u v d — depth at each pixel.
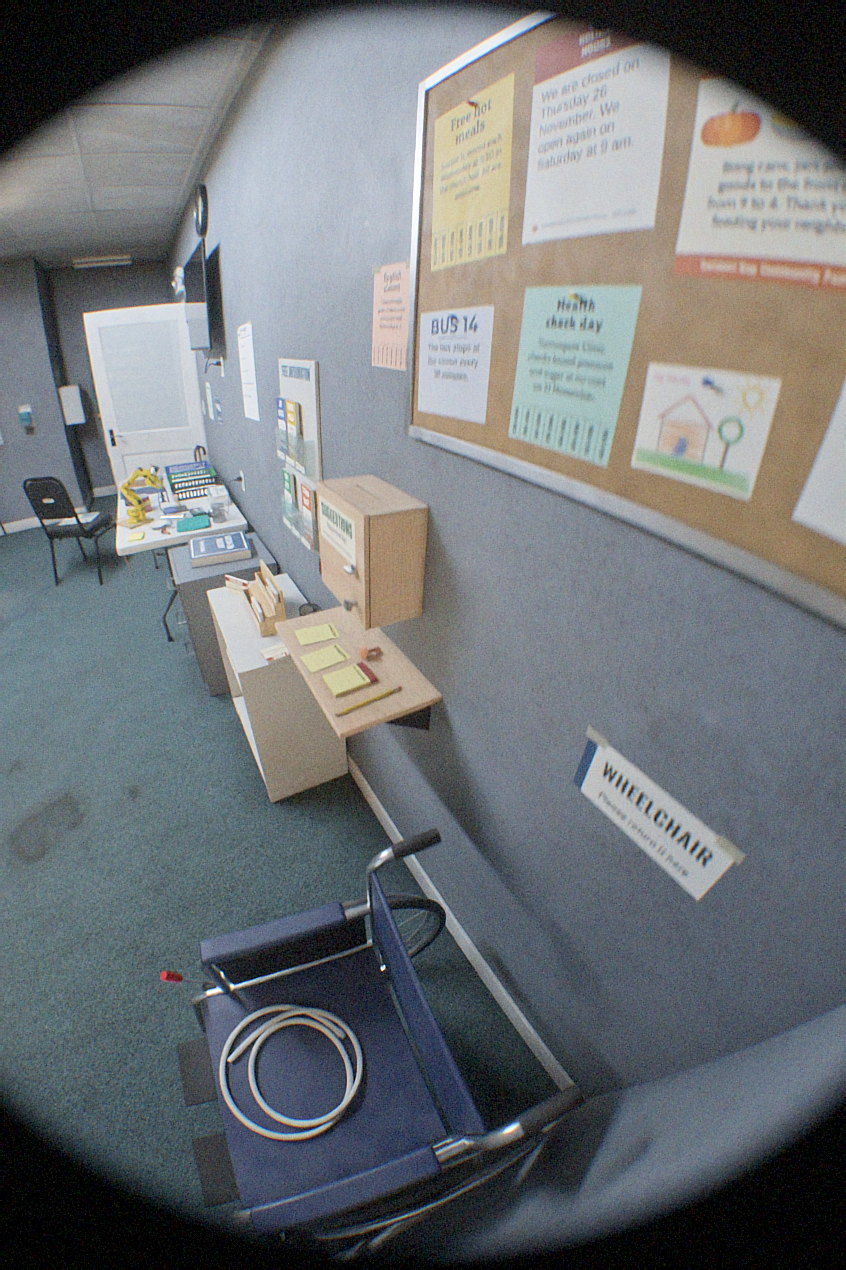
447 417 0.746
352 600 0.996
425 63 0.509
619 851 0.667
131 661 2.552
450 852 1.269
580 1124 0.747
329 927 0.800
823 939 0.390
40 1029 1.000
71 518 3.282
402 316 0.788
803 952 0.413
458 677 0.970
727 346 0.351
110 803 1.746
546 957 0.943
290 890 1.529
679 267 0.358
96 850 1.558
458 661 0.953
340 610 1.345
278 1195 0.540
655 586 0.511
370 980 0.905
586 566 0.595
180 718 2.202
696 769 0.516
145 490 2.984
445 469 0.813
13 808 1.644
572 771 0.724
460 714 1.005
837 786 0.367
